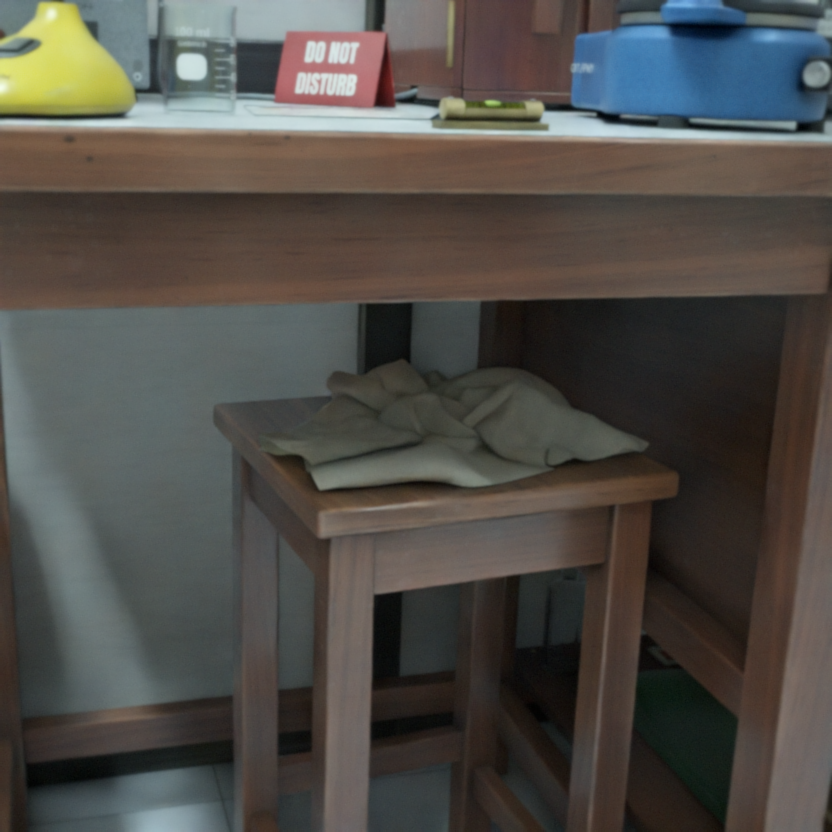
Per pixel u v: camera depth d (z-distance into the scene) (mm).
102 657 1602
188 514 1584
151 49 1396
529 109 774
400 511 928
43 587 1554
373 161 702
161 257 712
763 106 875
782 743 941
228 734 1535
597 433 1063
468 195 756
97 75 717
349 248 743
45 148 649
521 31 1183
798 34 879
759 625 955
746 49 864
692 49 871
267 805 1265
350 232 741
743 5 862
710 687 1043
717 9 805
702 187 767
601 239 790
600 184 746
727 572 1073
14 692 1427
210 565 1612
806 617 915
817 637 923
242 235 722
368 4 1474
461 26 1165
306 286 742
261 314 1542
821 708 943
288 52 1168
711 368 1082
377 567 960
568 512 1017
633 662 1077
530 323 1476
